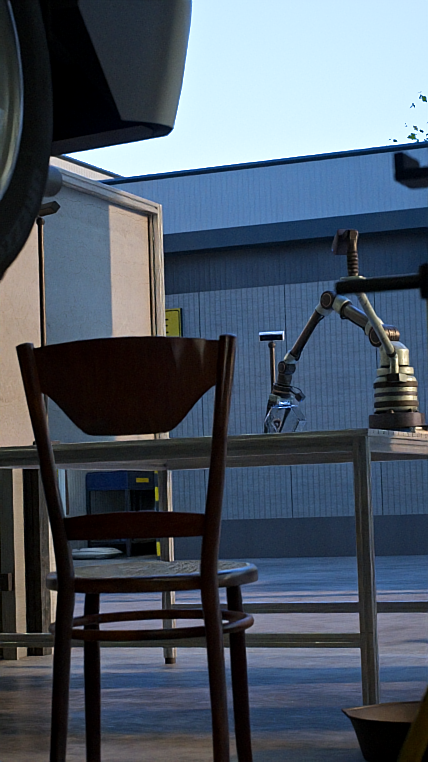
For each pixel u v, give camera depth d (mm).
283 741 4148
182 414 3011
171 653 6296
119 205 6205
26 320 5502
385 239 17749
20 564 6826
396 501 17557
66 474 19894
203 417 18484
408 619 8201
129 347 3004
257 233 18014
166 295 18740
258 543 18146
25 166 2124
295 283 18130
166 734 4346
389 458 6016
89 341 3015
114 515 3030
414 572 13400
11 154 2111
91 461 4943
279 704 4912
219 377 3004
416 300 17582
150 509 22079
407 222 17351
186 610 3350
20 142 2130
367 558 4609
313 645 4654
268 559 17663
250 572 3137
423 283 1716
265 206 17993
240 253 18405
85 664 3331
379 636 7238
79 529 3048
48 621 6881
